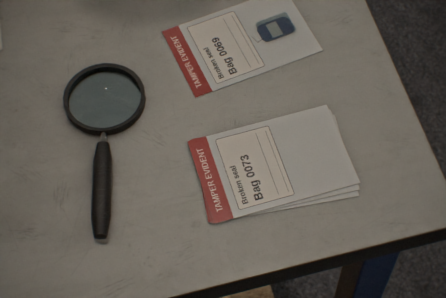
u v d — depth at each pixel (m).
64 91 0.839
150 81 0.856
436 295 1.577
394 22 1.896
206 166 0.802
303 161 0.803
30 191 0.796
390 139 0.818
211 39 0.880
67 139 0.824
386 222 0.774
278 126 0.822
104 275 0.753
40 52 0.877
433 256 1.616
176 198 0.790
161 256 0.761
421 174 0.798
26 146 0.821
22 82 0.858
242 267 0.755
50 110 0.841
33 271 0.756
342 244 0.764
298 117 0.827
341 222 0.775
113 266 0.757
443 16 1.902
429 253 1.619
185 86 0.852
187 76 0.857
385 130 0.823
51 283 0.750
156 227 0.776
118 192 0.794
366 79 0.853
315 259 0.758
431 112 1.777
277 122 0.825
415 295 1.578
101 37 0.885
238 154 0.808
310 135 0.817
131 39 0.883
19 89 0.854
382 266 0.906
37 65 0.868
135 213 0.783
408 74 1.825
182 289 0.745
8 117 0.838
